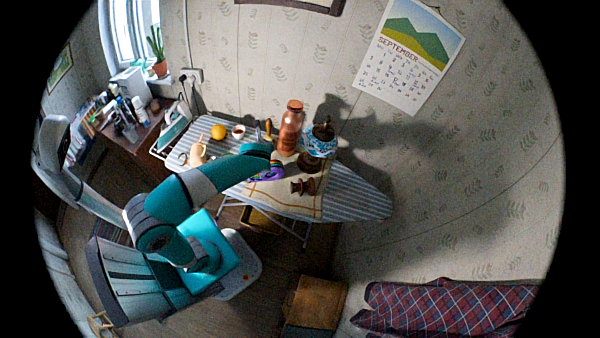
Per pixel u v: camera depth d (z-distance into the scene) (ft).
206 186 0.827
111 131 1.972
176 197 0.683
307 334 2.195
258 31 1.489
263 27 1.437
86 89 1.810
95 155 3.504
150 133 2.207
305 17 1.263
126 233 3.244
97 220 2.863
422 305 0.931
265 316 3.303
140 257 1.079
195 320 2.747
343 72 1.732
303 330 2.235
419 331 0.703
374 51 1.362
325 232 4.816
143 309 0.599
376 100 1.895
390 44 1.223
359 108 2.084
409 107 1.750
